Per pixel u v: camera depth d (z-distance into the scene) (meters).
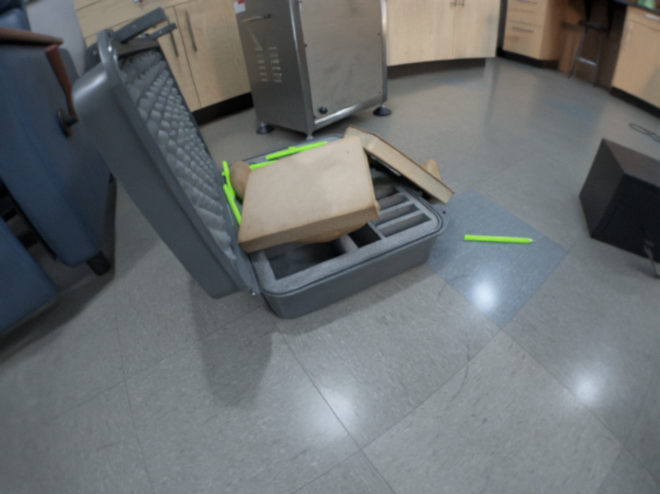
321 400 0.407
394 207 0.563
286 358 0.459
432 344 0.452
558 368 0.385
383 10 0.860
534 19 1.911
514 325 0.454
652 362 0.340
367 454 0.346
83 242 0.524
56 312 0.557
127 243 0.715
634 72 1.400
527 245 0.580
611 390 0.334
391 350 0.453
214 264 0.353
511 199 0.698
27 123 0.339
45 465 0.302
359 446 0.355
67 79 0.438
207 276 0.362
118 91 0.181
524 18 1.987
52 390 0.411
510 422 0.345
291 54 0.761
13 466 0.282
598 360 0.376
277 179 0.517
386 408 0.389
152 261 0.651
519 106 1.254
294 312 0.493
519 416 0.348
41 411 0.375
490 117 1.122
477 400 0.378
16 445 0.314
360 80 0.976
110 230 0.773
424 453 0.337
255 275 0.471
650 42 1.128
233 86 1.244
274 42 0.773
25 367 0.443
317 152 0.518
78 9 0.637
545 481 0.273
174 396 0.417
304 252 0.603
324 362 0.450
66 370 0.445
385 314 0.501
